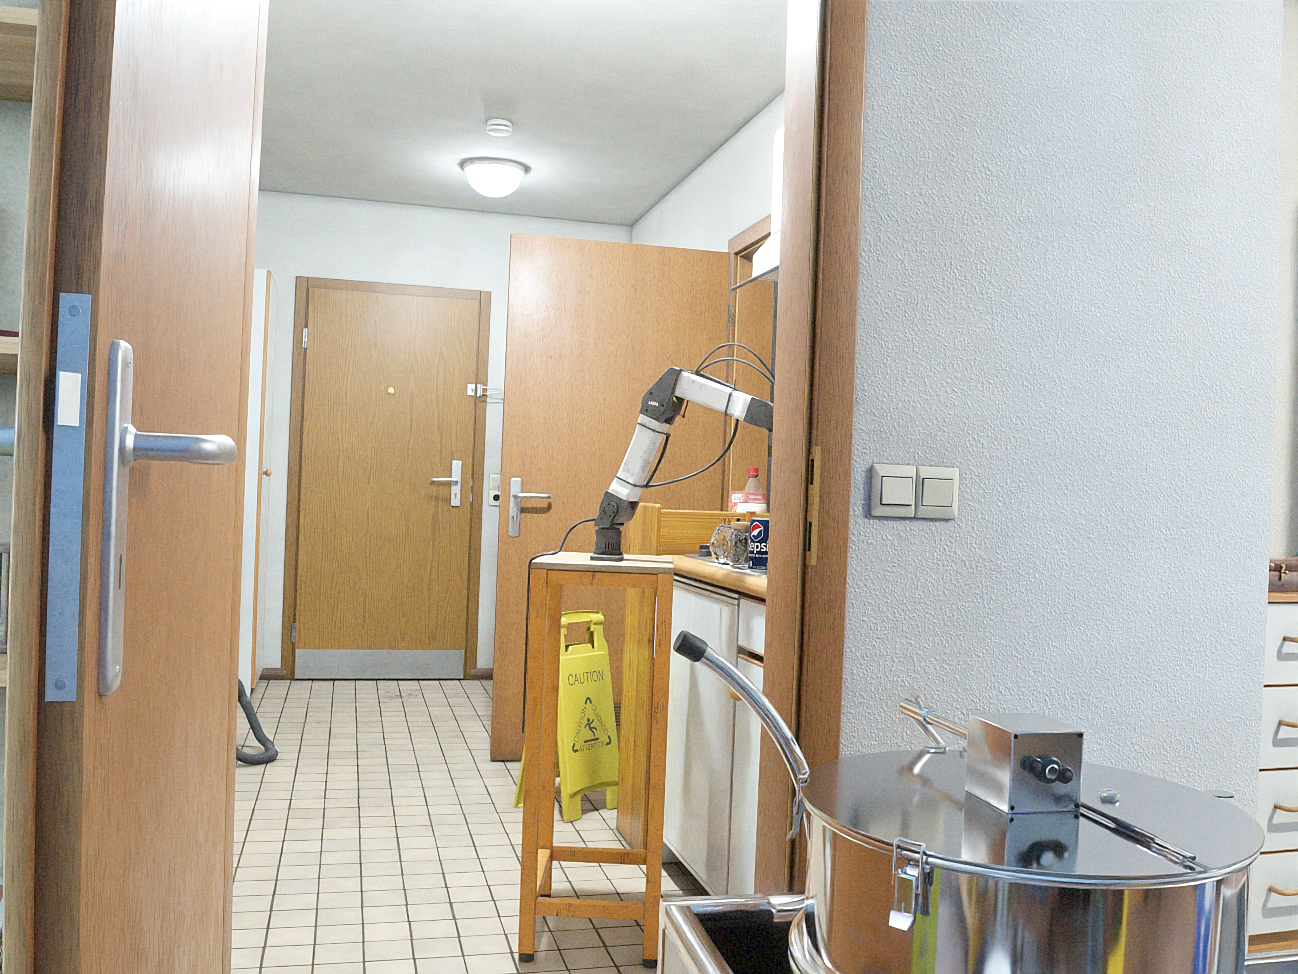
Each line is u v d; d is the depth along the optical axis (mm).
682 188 5133
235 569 1520
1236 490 1906
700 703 2704
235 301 1341
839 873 871
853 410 1697
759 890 1801
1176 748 1879
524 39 3555
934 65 1743
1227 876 795
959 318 1759
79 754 630
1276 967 1254
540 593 2383
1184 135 1871
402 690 5478
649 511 3127
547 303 4162
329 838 3160
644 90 3978
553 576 2384
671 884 2909
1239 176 1902
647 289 4249
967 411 1764
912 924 791
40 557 621
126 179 686
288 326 5606
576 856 2743
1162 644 1868
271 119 4436
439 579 5793
